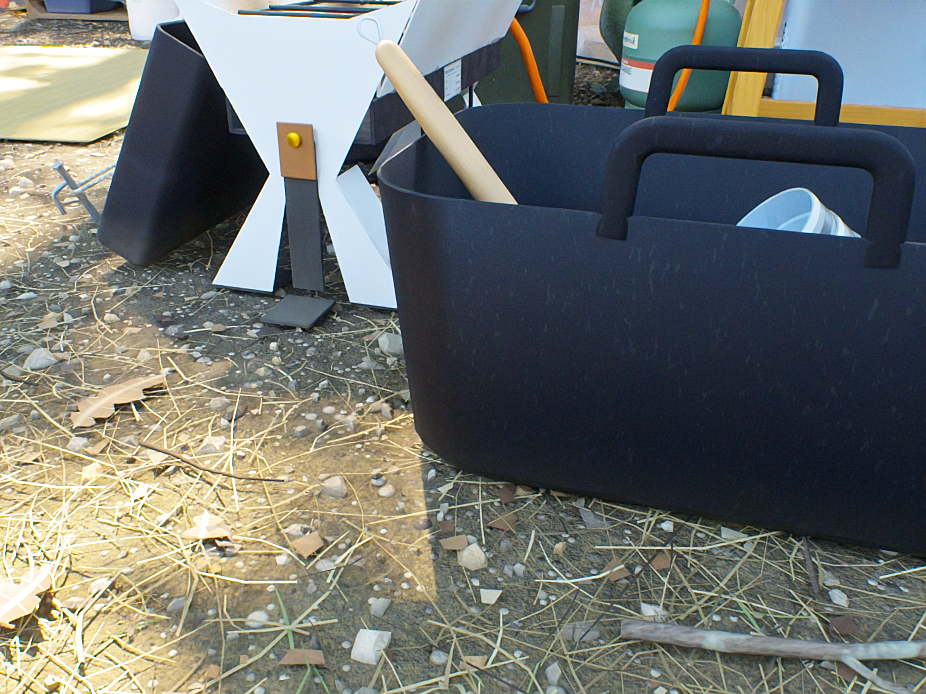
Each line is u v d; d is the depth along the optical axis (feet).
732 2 4.504
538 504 1.693
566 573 1.511
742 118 2.023
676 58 2.002
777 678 1.302
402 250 1.518
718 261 1.315
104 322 2.438
